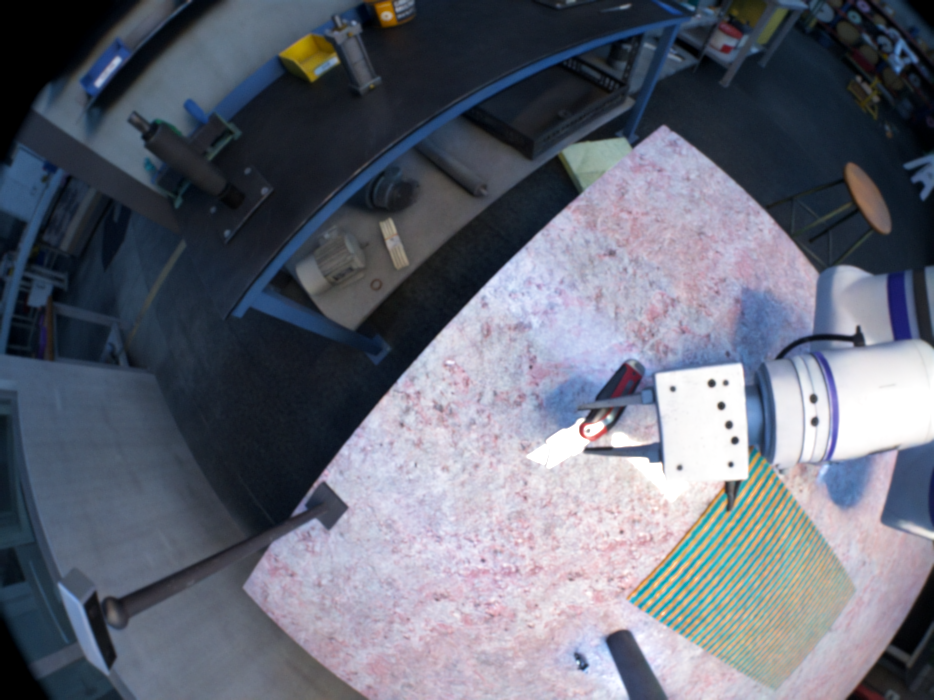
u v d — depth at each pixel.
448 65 0.493
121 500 0.676
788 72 1.404
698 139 1.326
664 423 0.282
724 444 0.255
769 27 1.052
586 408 0.345
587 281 0.506
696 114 1.338
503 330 0.503
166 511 0.881
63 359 0.607
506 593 0.481
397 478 0.491
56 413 0.479
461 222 1.068
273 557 0.483
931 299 0.146
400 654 0.474
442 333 0.503
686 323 0.503
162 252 1.310
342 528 0.487
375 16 0.458
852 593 0.464
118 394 0.923
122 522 0.626
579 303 0.505
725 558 0.478
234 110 0.485
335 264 0.947
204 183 0.359
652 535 0.486
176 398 1.260
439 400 0.497
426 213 1.071
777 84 1.383
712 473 0.262
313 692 0.818
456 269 1.283
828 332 0.287
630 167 0.519
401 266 1.042
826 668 0.453
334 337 0.908
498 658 0.474
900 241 1.315
